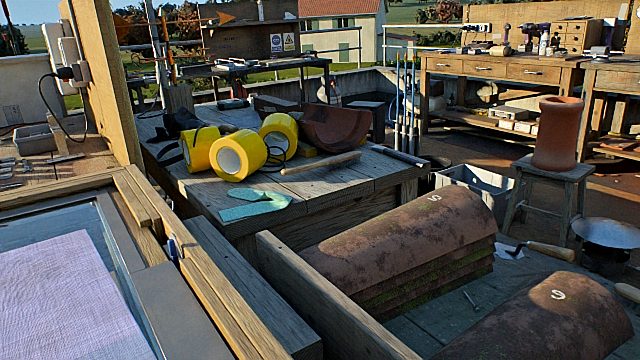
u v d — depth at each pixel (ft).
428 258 2.758
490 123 12.968
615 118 11.516
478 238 2.955
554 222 8.591
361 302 2.587
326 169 4.099
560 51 11.621
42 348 1.783
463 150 13.133
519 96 13.972
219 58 15.377
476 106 15.691
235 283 2.477
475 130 15.210
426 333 2.602
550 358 2.186
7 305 2.075
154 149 5.152
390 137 14.882
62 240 2.683
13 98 6.980
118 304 2.039
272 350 1.601
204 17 14.700
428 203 3.030
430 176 9.665
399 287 2.715
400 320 2.725
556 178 7.107
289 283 2.458
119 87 3.832
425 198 3.117
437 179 9.353
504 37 13.197
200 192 3.792
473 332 2.362
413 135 10.512
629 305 2.730
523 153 12.668
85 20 4.328
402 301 2.752
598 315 2.423
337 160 4.060
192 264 2.208
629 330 2.468
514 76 11.669
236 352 1.667
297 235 3.810
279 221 3.429
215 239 2.983
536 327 2.303
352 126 4.841
